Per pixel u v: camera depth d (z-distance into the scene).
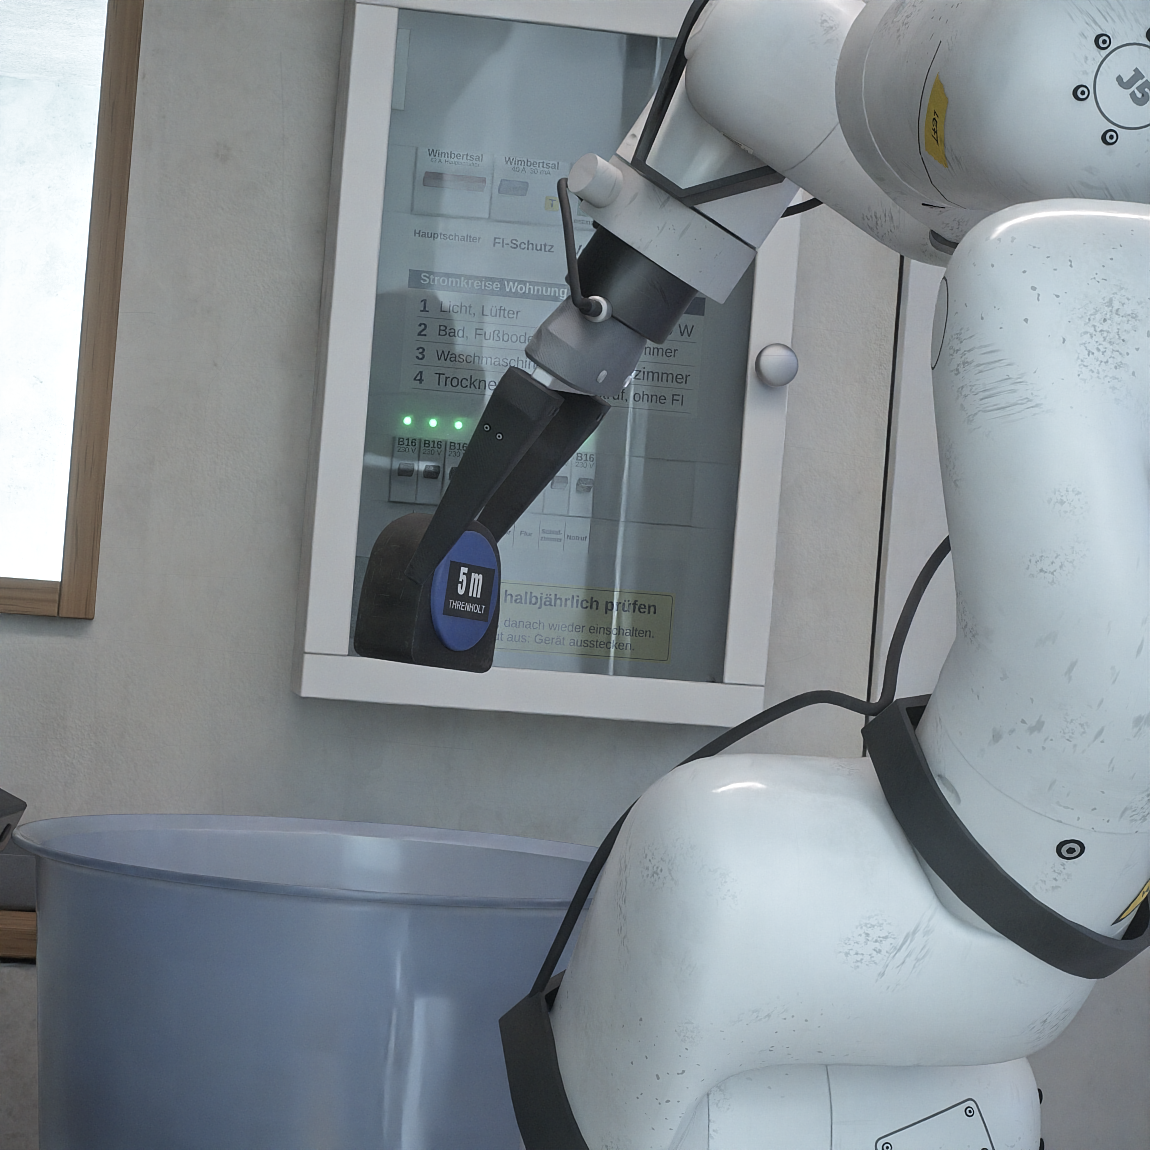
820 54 1.078
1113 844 0.796
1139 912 0.875
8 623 1.925
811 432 2.022
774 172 1.136
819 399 2.022
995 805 0.798
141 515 1.940
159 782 1.943
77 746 1.933
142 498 1.940
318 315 1.960
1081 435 0.738
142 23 1.939
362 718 1.967
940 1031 0.833
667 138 1.167
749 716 1.915
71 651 1.932
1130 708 0.763
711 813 0.818
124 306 1.937
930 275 2.016
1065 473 0.738
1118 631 0.750
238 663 1.952
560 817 1.991
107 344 1.918
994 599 0.764
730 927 0.805
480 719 1.981
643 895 0.829
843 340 2.025
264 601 1.955
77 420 1.915
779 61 1.075
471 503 1.177
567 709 1.893
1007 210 0.777
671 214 1.165
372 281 1.870
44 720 1.929
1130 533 0.742
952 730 0.805
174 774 1.945
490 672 1.884
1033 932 0.815
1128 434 0.746
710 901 0.807
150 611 1.941
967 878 0.808
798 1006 0.814
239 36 1.950
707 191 1.143
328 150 1.961
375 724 1.968
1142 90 0.831
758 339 1.915
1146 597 0.748
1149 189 0.848
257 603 1.954
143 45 1.939
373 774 1.968
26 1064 1.663
